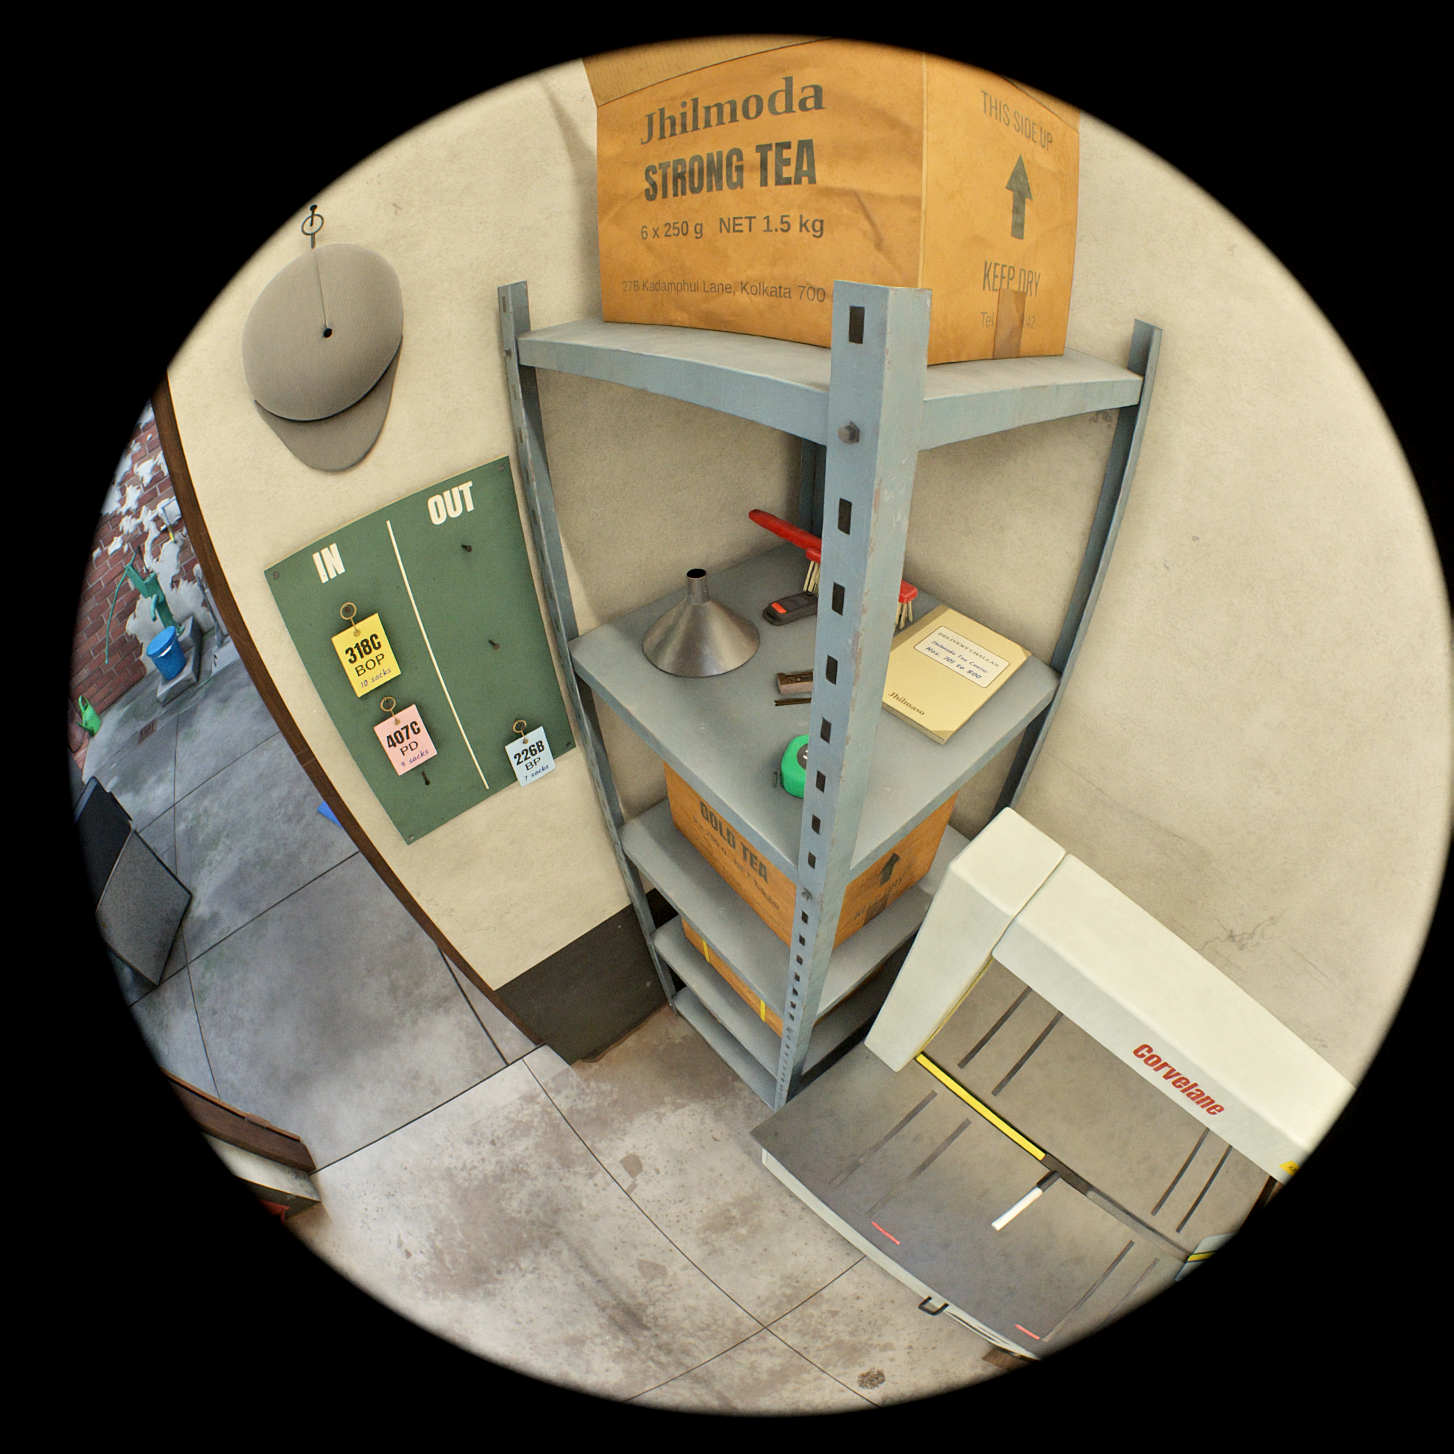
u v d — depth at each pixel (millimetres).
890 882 892
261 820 2090
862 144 239
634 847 1042
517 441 583
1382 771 421
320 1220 996
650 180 354
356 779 689
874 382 244
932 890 981
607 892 1214
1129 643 670
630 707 699
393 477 534
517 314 491
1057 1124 797
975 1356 852
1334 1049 537
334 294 317
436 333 470
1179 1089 404
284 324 303
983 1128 811
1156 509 559
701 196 338
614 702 719
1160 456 522
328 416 441
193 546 457
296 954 1681
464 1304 927
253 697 2671
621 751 1024
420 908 1023
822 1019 1191
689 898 974
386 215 340
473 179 371
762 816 594
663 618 769
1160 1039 407
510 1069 1520
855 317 230
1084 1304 527
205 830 2012
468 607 678
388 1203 1121
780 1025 1124
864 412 258
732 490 874
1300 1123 298
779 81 229
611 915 1270
